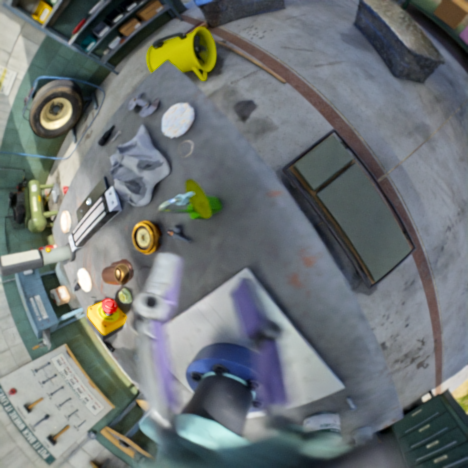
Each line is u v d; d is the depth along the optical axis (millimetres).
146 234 307
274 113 1026
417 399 828
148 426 144
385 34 492
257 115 1053
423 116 732
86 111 1517
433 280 839
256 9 843
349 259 935
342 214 904
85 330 1702
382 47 631
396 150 852
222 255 295
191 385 275
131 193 300
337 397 266
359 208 877
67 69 841
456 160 681
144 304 55
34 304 945
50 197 1875
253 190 273
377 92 820
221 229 291
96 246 381
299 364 266
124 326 383
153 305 57
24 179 1268
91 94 1427
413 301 895
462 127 585
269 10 862
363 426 250
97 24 599
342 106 910
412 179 842
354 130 914
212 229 295
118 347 412
